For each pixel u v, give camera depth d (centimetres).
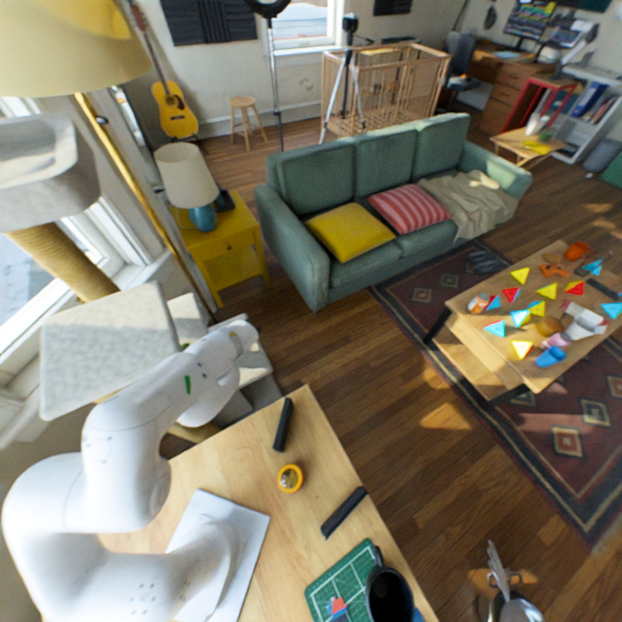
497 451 140.1
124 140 114.6
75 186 45.5
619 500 128.8
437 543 118.0
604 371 167.8
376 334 178.9
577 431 146.5
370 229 156.1
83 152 51.5
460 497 128.0
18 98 69.1
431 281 207.4
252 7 145.6
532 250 233.0
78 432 107.1
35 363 93.0
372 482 130.4
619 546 119.3
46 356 57.4
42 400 52.4
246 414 143.1
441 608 106.6
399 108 362.0
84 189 47.0
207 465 69.5
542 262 161.1
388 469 133.8
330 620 54.1
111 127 93.0
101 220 101.6
